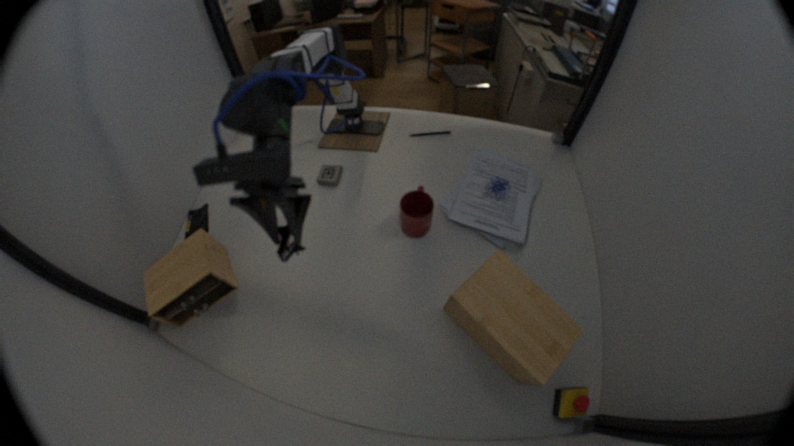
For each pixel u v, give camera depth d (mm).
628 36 423
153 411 149
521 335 420
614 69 527
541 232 675
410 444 367
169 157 605
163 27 407
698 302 235
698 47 199
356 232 686
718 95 185
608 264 562
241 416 284
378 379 494
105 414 77
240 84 235
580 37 1771
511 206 694
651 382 284
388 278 620
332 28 435
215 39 642
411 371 504
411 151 837
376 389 482
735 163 172
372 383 489
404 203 655
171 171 624
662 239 368
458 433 422
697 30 183
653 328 338
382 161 815
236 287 589
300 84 321
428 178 777
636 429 238
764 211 111
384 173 789
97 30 194
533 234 673
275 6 2236
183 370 349
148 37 372
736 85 135
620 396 356
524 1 2191
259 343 525
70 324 148
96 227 351
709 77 196
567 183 768
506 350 408
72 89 195
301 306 580
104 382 119
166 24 412
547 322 428
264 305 577
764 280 98
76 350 116
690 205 291
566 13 1501
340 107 738
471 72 1477
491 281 479
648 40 348
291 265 636
